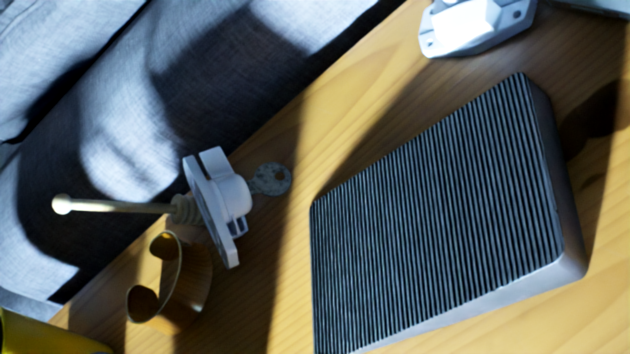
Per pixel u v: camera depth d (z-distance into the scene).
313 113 0.493
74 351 0.508
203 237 0.524
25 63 0.598
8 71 0.598
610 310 0.307
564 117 0.360
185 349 0.492
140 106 0.548
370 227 0.410
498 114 0.359
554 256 0.308
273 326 0.444
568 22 0.379
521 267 0.320
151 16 0.570
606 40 0.358
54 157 0.601
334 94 0.485
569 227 0.320
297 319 0.433
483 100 0.370
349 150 0.456
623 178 0.326
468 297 0.339
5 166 0.668
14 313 0.495
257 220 0.490
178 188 0.600
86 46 0.612
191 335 0.493
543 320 0.328
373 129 0.449
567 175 0.344
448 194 0.370
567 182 0.340
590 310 0.314
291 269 0.452
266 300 0.456
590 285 0.318
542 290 0.330
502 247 0.333
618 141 0.334
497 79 0.398
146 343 0.524
